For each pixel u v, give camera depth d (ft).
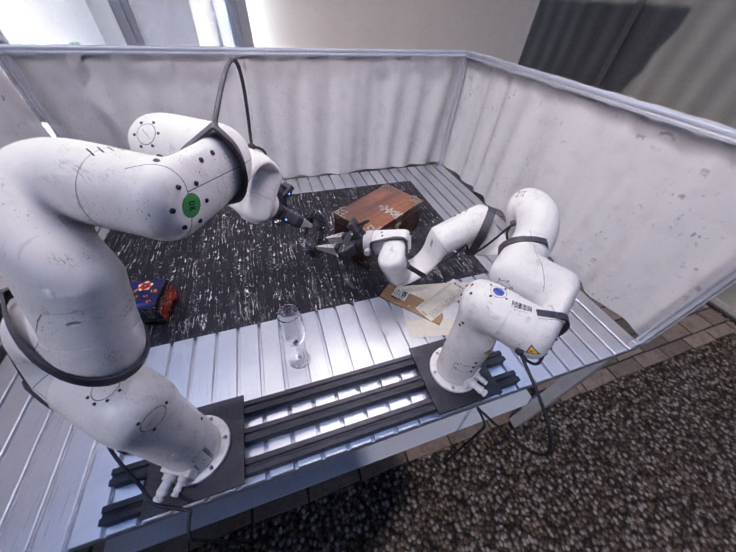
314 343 2.657
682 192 2.352
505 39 4.800
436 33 4.420
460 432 4.684
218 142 1.071
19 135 3.066
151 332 2.654
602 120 2.856
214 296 2.992
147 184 0.828
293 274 3.275
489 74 4.158
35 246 0.818
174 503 1.710
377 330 2.792
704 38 6.304
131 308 1.067
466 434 4.666
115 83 3.451
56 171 0.832
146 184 0.828
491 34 4.677
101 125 3.710
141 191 0.824
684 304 2.403
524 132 3.734
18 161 0.828
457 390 2.252
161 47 3.269
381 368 2.426
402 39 4.332
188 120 1.133
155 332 2.656
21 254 0.798
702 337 6.292
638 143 2.618
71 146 0.867
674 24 6.703
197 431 1.619
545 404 3.953
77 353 0.961
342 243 2.807
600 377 5.501
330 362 2.530
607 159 2.850
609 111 2.784
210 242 3.604
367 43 4.228
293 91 4.080
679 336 6.282
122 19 3.389
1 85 3.002
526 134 3.727
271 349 2.592
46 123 3.778
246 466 1.889
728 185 2.130
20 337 0.981
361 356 2.585
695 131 2.151
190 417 1.550
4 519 1.721
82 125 3.621
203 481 1.792
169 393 1.316
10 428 2.050
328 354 2.585
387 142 5.019
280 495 3.393
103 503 1.784
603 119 2.846
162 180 0.852
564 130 3.196
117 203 0.835
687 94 6.719
